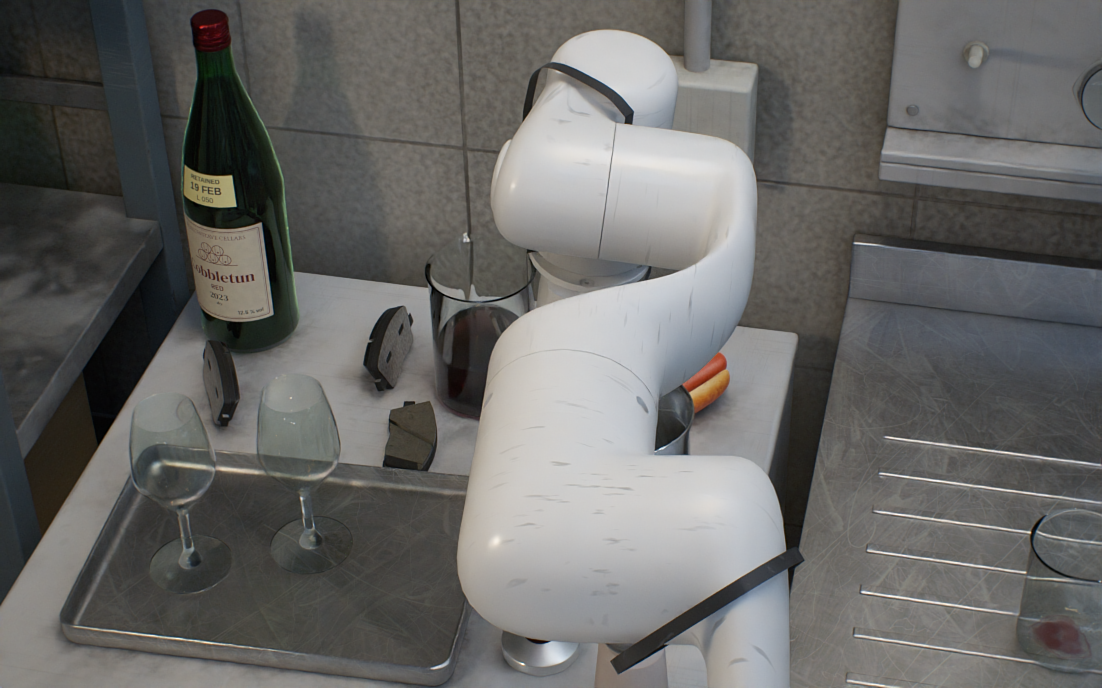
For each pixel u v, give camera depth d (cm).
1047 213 171.0
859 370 170.4
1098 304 173.0
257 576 155.7
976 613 147.8
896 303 177.7
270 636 150.6
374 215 187.3
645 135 107.8
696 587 86.1
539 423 91.0
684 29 165.7
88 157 190.8
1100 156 163.0
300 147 184.4
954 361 171.1
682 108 166.9
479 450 92.7
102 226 185.9
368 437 169.0
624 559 86.3
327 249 191.0
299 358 177.6
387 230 188.0
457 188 183.3
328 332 180.5
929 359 171.4
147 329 195.0
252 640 150.4
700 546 85.9
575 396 92.2
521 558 87.0
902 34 161.3
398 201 185.7
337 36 176.2
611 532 86.6
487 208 183.9
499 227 108.5
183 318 182.5
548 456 89.4
